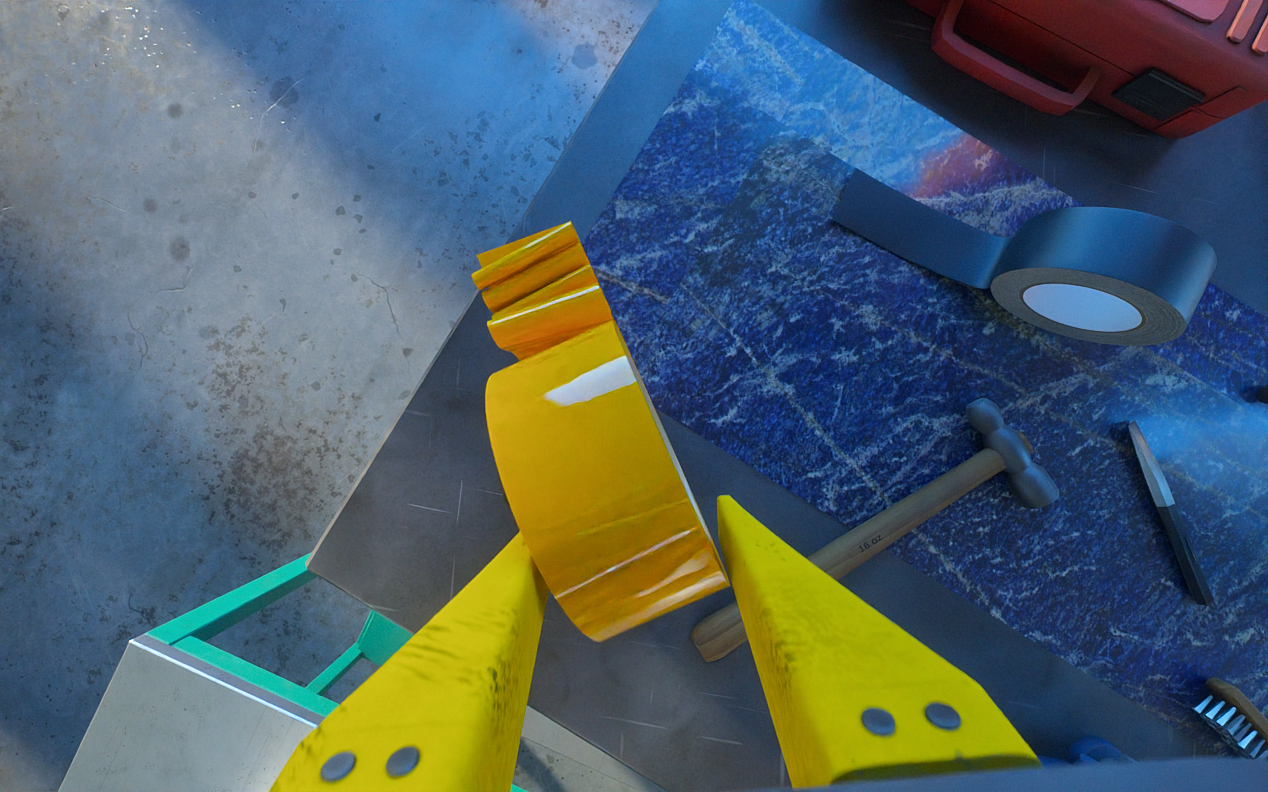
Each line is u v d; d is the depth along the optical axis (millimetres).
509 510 490
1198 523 495
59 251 1437
